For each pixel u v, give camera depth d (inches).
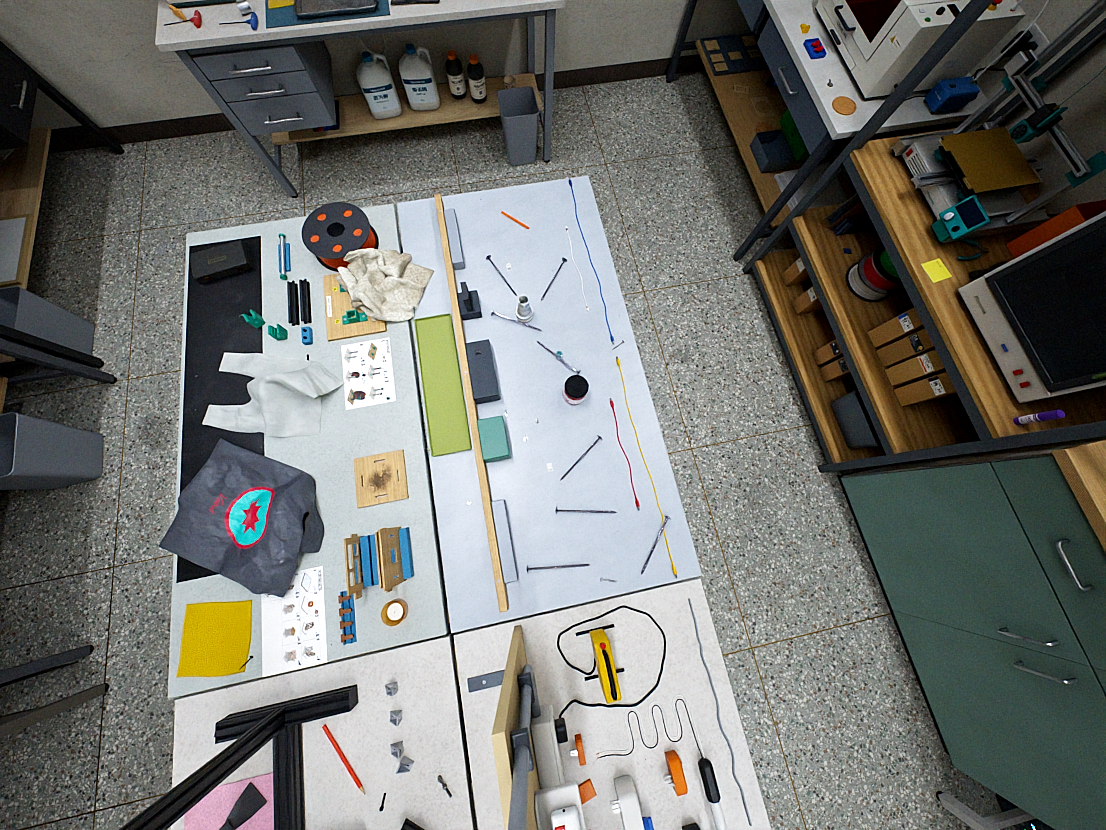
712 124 92.23
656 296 79.70
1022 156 47.47
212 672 33.92
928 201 50.45
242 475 38.24
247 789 32.23
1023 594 44.31
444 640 35.77
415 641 35.03
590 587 36.53
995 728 50.05
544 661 35.52
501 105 80.36
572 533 37.76
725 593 65.20
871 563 67.01
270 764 32.99
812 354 71.96
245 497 37.64
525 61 86.76
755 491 69.79
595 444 40.12
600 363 42.50
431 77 76.66
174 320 75.65
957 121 55.43
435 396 40.92
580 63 89.45
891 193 51.59
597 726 34.30
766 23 61.90
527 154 85.13
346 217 43.55
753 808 33.03
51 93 73.10
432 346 42.40
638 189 86.69
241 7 55.68
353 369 41.58
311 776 32.84
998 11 47.15
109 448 68.93
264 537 35.20
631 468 39.57
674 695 35.07
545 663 35.48
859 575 66.48
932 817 57.80
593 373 42.17
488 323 43.42
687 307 79.21
